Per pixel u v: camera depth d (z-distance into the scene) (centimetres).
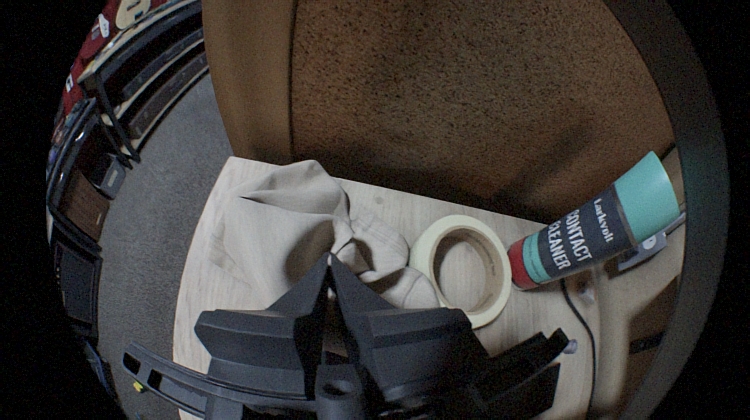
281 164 24.7
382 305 7.0
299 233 11.5
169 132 96.7
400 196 21.3
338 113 18.9
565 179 24.0
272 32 11.0
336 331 9.0
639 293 14.8
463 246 20.6
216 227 13.5
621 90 10.3
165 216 74.7
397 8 10.5
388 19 11.3
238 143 21.3
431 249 16.8
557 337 5.4
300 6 10.0
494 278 18.2
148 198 72.9
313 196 16.1
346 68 14.9
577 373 14.9
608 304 20.9
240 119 18.2
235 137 20.4
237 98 15.9
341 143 22.4
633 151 15.9
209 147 103.9
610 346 16.0
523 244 19.0
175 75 92.1
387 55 13.8
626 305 16.8
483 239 19.2
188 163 93.8
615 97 11.4
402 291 14.3
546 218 34.4
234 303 12.0
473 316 14.7
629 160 17.5
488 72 14.0
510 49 11.8
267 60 13.0
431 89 16.2
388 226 18.8
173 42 75.1
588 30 7.6
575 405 11.5
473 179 26.2
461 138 20.6
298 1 9.6
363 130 20.7
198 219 83.0
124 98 47.6
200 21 101.0
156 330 44.4
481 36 11.5
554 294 20.9
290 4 9.3
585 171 21.8
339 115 19.1
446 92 16.3
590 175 22.3
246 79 14.3
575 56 10.2
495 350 15.6
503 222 24.0
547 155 20.8
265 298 8.8
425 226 20.5
